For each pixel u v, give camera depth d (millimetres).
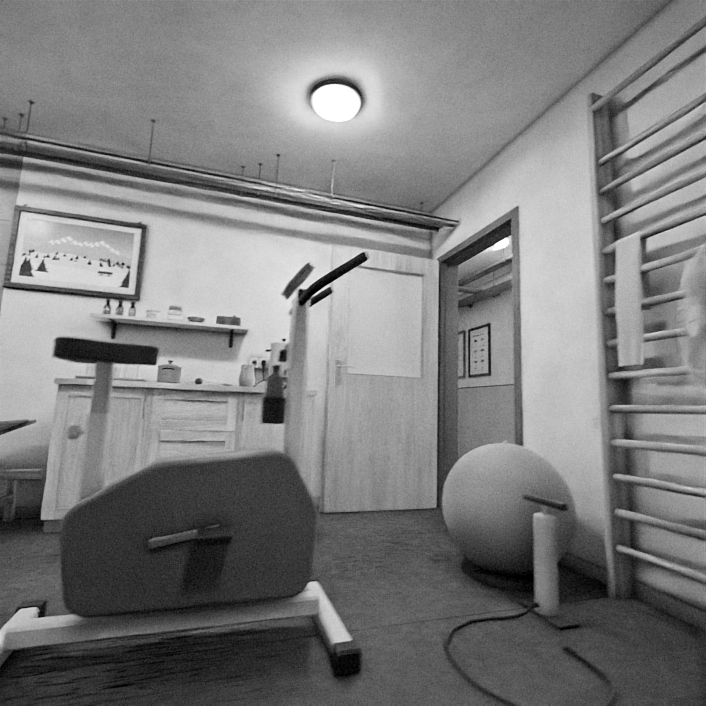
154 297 3029
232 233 3257
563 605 1672
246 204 3318
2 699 1043
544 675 1216
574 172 2269
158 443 2530
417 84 2336
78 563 1188
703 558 1549
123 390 2505
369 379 3213
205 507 1306
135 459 2482
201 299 3128
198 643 1317
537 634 1443
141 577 1231
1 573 1789
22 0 1923
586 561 2015
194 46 2138
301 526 1389
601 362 1877
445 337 3502
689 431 1626
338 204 3121
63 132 2864
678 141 1750
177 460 1309
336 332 3175
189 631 1385
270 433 2747
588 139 2196
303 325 1522
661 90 1837
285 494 1385
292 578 1361
